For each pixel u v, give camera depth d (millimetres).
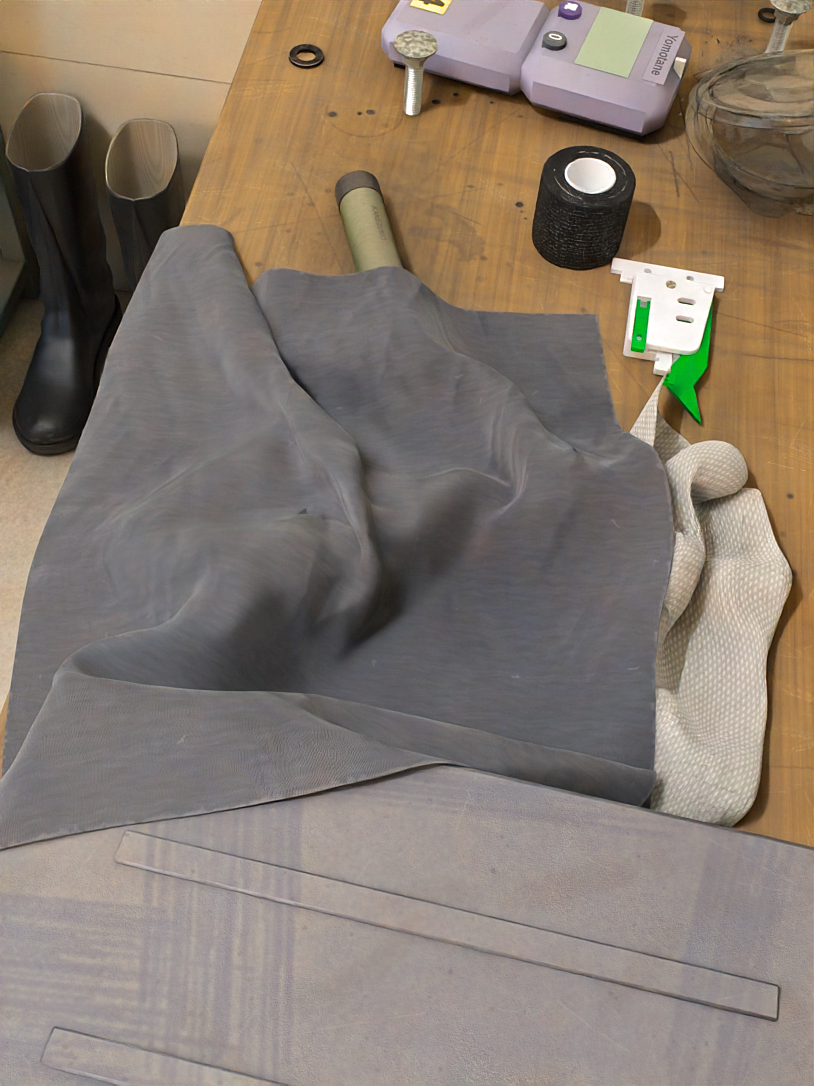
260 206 775
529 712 593
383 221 737
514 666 606
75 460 668
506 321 731
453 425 671
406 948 419
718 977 418
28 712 581
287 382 637
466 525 628
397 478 618
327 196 783
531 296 745
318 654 591
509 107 840
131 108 1589
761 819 572
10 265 1785
